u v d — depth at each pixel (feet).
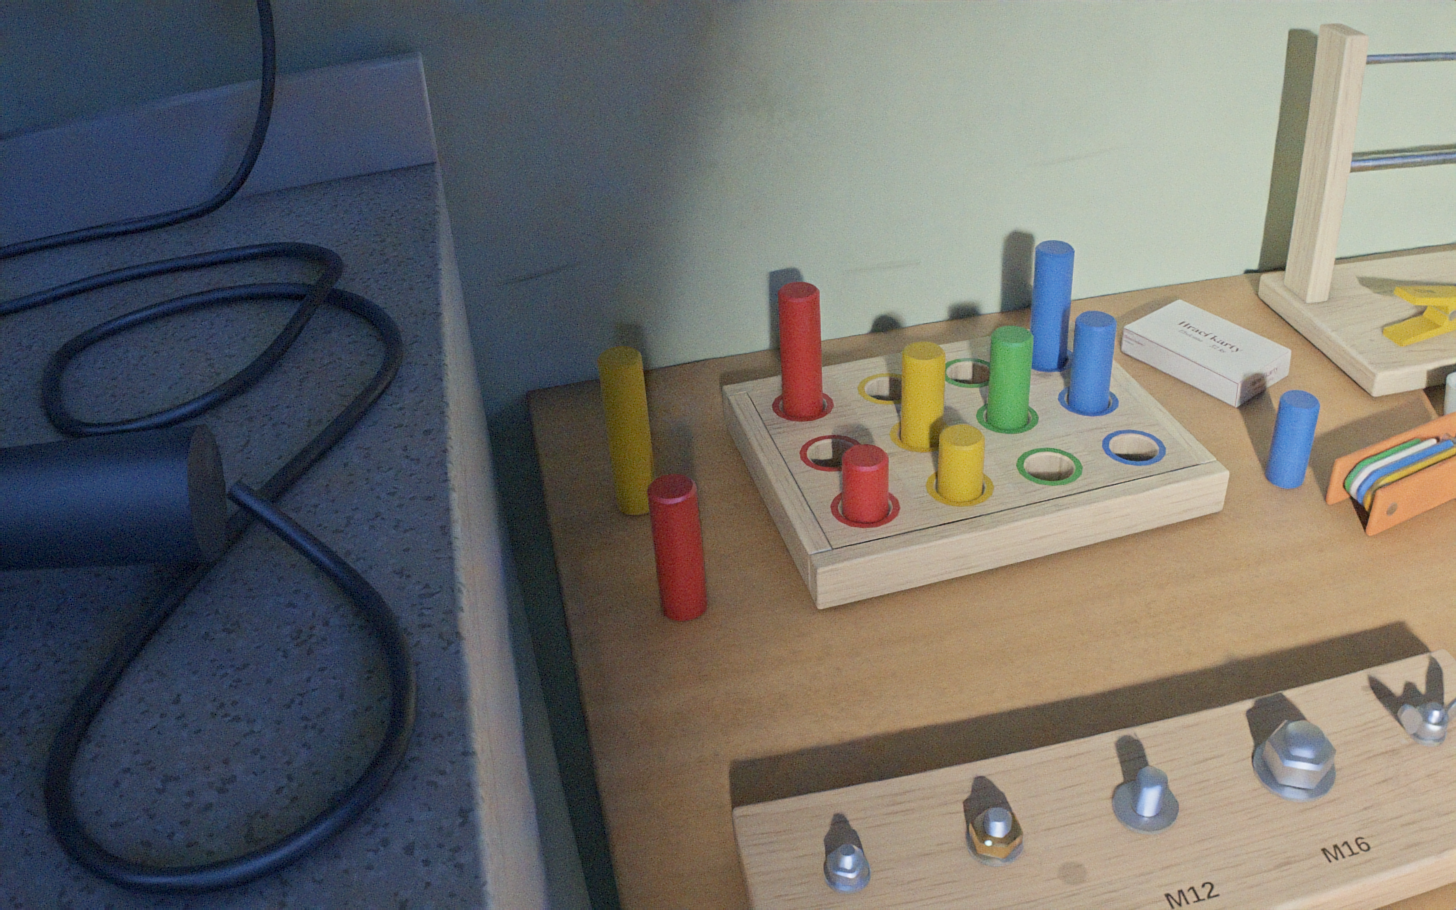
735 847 1.535
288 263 1.858
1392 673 1.572
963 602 1.899
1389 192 2.776
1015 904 1.334
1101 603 1.871
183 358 1.618
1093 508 1.934
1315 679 1.689
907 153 2.458
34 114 2.016
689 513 1.803
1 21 1.917
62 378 1.600
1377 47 2.555
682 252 2.465
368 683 1.067
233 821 0.936
